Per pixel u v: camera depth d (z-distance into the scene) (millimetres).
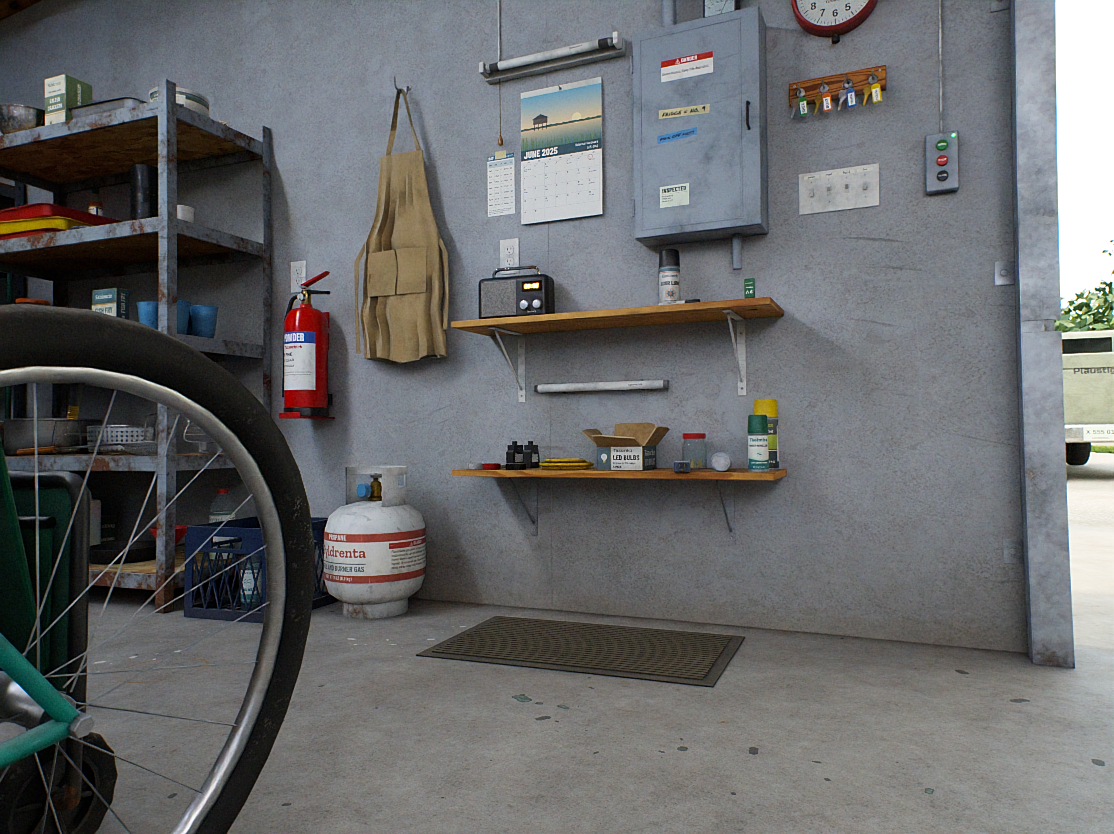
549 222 2546
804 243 2229
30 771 1007
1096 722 1526
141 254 3087
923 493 2091
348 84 2881
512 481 2396
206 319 2793
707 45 2234
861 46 2186
